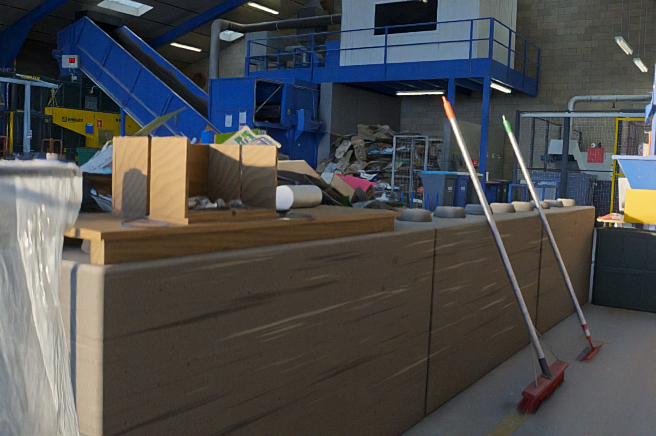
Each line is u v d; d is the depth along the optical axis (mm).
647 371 3408
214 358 1548
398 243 2313
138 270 1336
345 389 2078
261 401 1714
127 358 1326
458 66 16009
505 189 18162
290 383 1819
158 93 17794
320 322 1925
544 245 3981
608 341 4028
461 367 2944
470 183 11654
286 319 1781
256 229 1684
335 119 18239
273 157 1785
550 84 18755
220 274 1545
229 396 1604
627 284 5063
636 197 5544
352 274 2061
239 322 1616
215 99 16586
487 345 3226
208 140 16397
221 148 1886
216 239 1561
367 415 2216
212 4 21580
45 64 21892
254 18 23427
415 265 2445
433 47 16523
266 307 1703
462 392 2987
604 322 4568
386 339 2291
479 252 3026
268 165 1795
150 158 1572
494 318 3284
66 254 1416
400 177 16743
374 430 2268
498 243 3046
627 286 5064
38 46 21616
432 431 2518
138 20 21669
